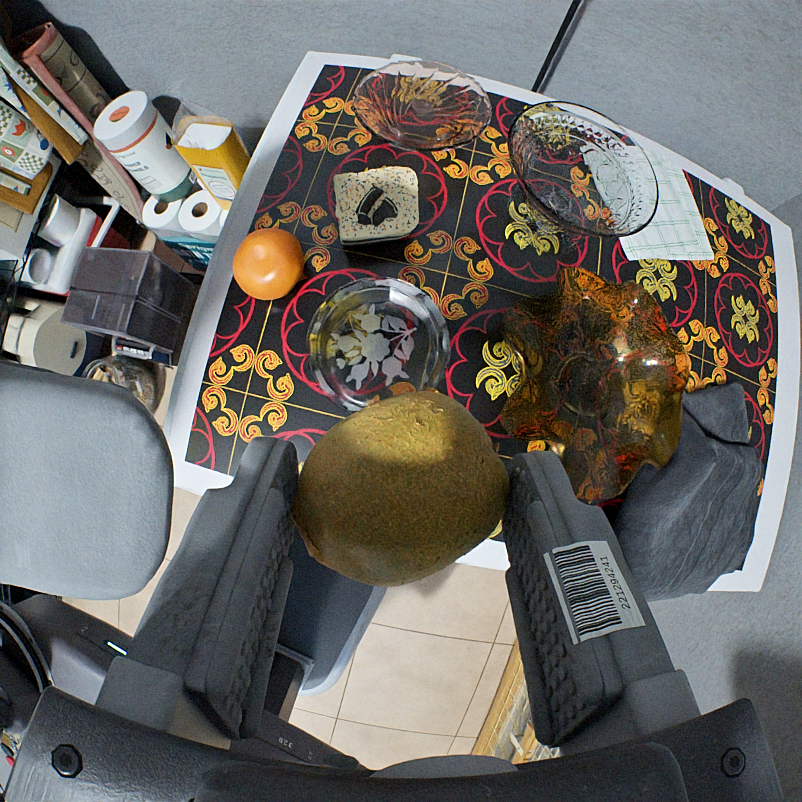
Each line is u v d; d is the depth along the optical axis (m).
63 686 0.245
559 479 0.095
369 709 1.034
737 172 0.464
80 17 0.345
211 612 0.058
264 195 0.412
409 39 0.454
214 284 0.409
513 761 0.713
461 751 1.026
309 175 0.413
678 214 0.413
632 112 0.464
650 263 0.413
